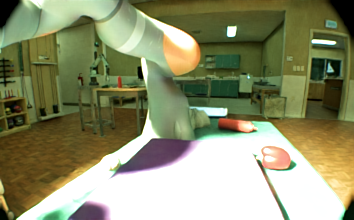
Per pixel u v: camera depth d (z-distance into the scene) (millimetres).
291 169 486
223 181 341
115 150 2122
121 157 580
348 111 3539
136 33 453
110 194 299
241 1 3735
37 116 3477
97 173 476
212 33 6506
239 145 530
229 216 249
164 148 508
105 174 471
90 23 4961
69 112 4598
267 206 265
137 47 489
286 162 455
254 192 303
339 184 1290
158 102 643
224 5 3862
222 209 264
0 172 1446
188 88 8359
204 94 6189
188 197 295
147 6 4375
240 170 382
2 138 2418
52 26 334
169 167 398
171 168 394
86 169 1651
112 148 2183
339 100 4685
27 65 3186
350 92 3437
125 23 412
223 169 388
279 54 5027
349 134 2611
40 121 3573
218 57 7922
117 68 6323
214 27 5709
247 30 5889
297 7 3412
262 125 985
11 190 1210
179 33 549
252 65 7868
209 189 317
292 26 3547
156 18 4455
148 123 684
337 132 2750
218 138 765
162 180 346
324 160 1761
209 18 4826
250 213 252
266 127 943
